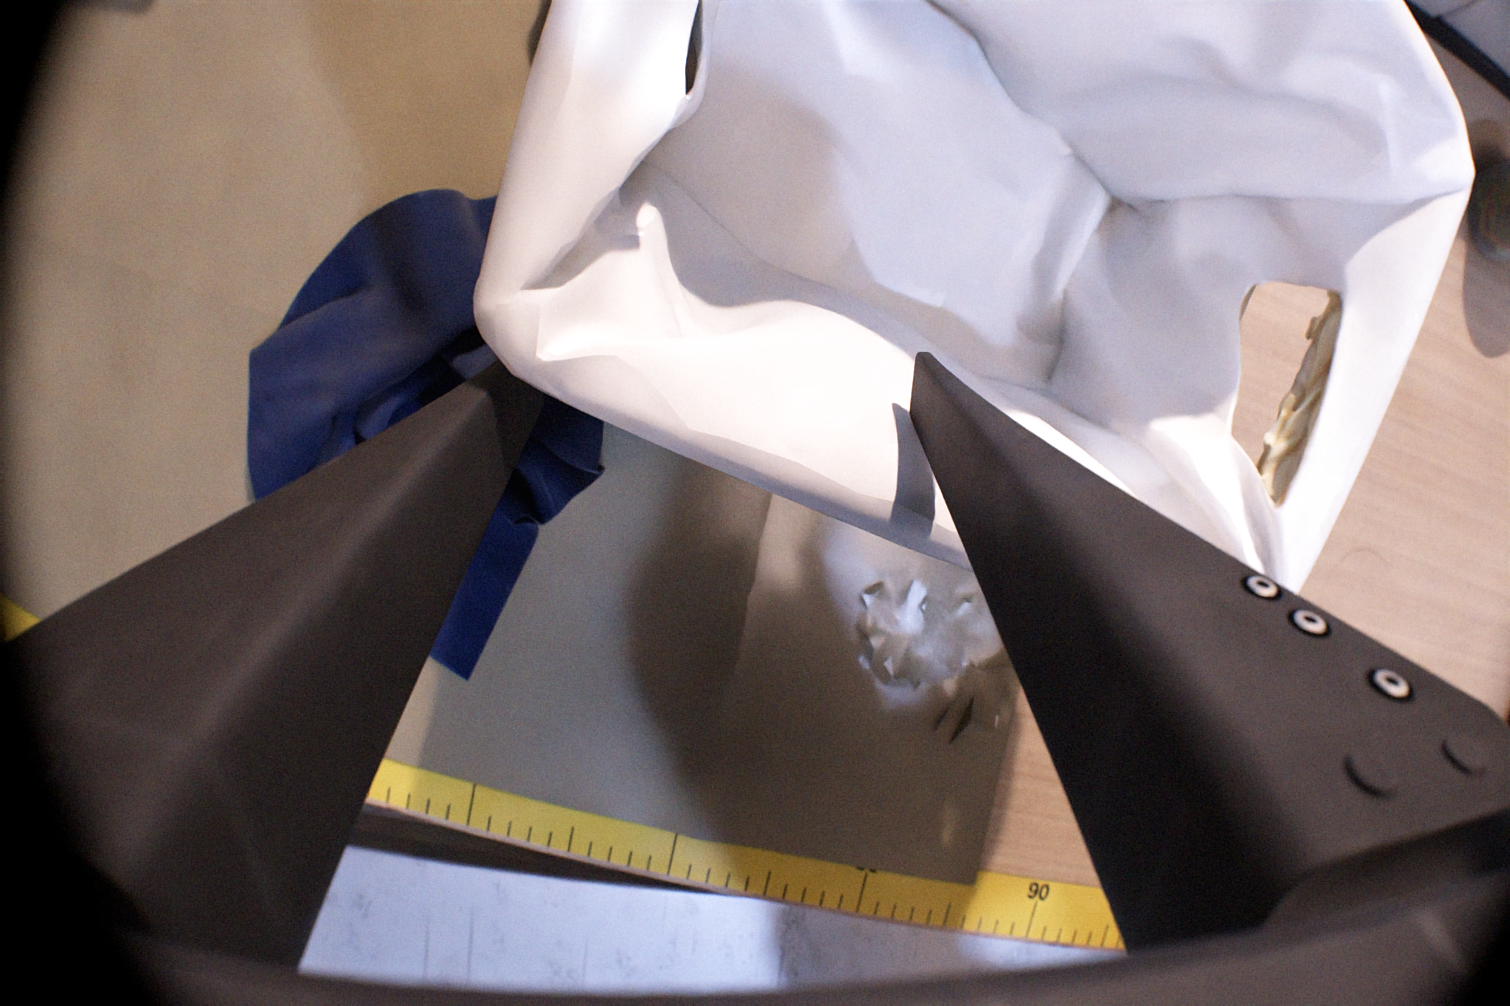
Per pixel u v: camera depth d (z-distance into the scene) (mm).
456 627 327
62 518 296
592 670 338
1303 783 57
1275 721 62
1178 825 64
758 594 347
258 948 56
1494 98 411
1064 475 109
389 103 315
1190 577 84
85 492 298
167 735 52
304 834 66
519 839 336
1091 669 83
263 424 299
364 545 83
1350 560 402
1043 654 96
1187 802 63
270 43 305
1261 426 389
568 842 340
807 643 353
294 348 298
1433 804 54
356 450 101
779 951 494
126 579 68
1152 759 69
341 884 448
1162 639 74
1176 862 64
